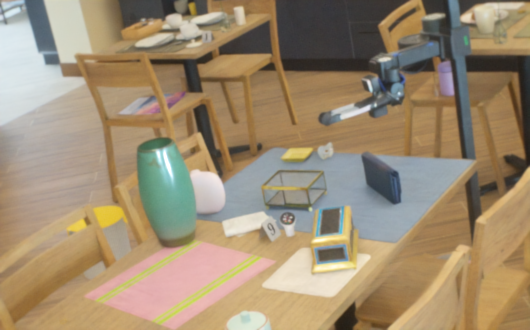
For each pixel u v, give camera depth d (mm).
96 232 2974
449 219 4295
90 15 7670
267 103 6322
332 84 6444
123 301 2513
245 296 2422
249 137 5453
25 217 5252
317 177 2843
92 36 7703
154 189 2663
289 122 5895
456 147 5046
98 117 6735
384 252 2501
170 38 5106
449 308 2268
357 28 6420
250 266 2565
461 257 2246
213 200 2891
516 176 4458
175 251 2735
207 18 5344
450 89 4388
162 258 2709
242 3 5670
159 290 2534
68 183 5621
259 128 5895
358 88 6263
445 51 3211
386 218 2681
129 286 2586
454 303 2298
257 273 2522
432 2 6046
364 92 6164
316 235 2449
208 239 2771
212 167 3422
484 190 4432
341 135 5523
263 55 5653
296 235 2689
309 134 5635
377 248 2529
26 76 8254
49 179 5744
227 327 2129
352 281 2392
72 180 5655
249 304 2381
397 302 2826
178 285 2541
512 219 2554
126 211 3078
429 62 6288
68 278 2905
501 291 2775
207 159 3407
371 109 3063
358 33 6431
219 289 2479
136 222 3091
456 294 2309
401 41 3299
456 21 3177
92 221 2968
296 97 6327
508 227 2540
